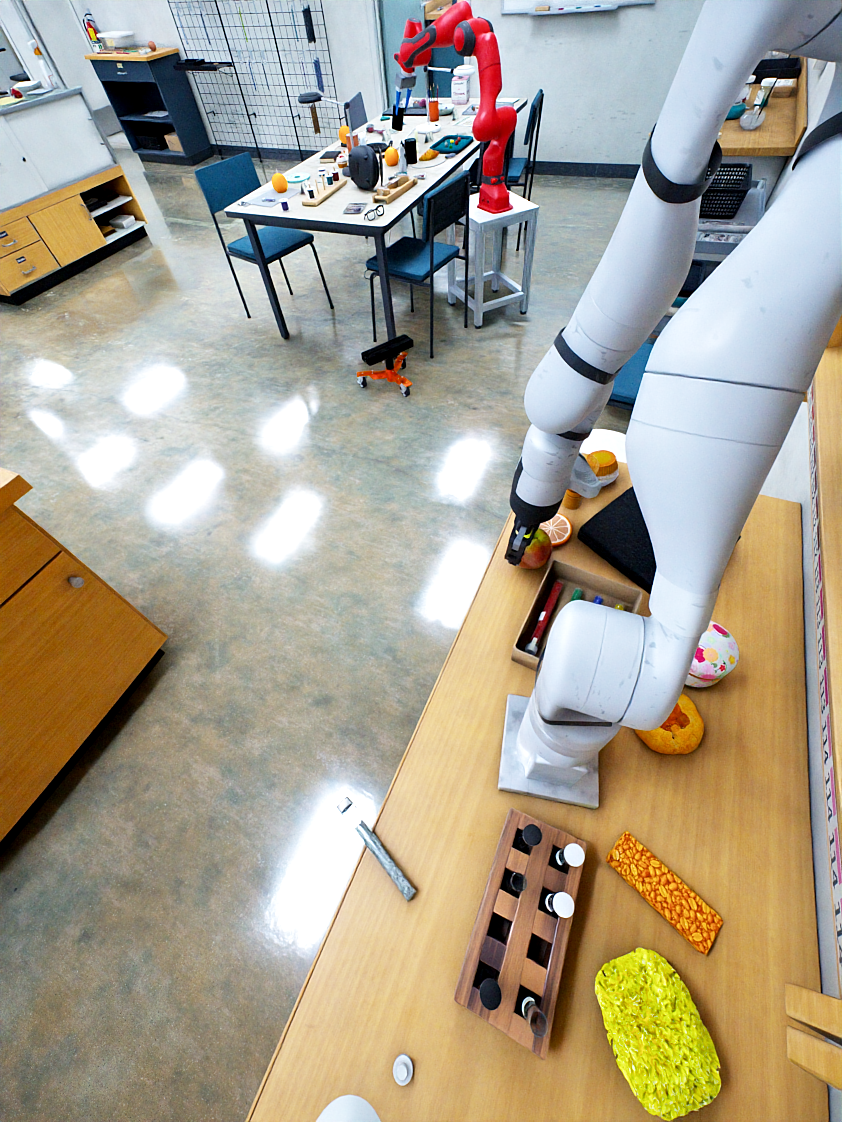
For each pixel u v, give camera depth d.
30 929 1.308
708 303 0.262
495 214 2.556
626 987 0.458
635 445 0.305
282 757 1.524
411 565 1.938
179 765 1.531
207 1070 1.123
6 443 2.631
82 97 3.662
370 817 1.404
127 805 1.471
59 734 1.391
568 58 3.979
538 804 0.598
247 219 2.526
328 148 3.028
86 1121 1.096
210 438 2.527
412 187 2.485
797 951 0.503
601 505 0.883
